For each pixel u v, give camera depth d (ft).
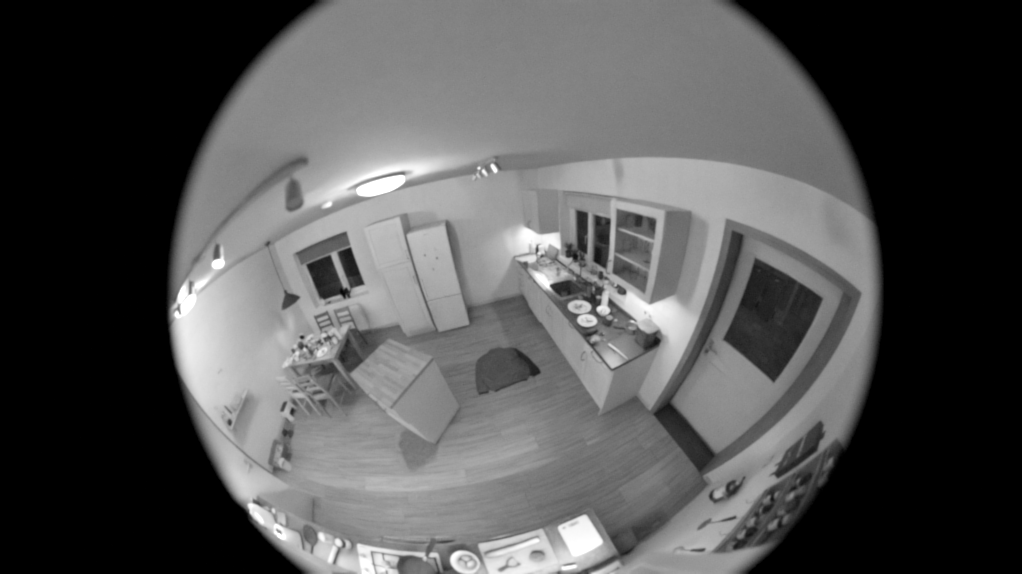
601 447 5.674
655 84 0.725
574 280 9.780
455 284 10.816
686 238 4.111
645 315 6.226
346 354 10.216
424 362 5.900
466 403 7.753
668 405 6.453
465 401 7.840
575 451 5.712
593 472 4.941
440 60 0.527
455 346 10.838
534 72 0.781
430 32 0.310
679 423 5.645
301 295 9.240
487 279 13.645
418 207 10.252
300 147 0.673
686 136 1.697
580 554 1.551
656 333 5.414
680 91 0.704
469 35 0.389
